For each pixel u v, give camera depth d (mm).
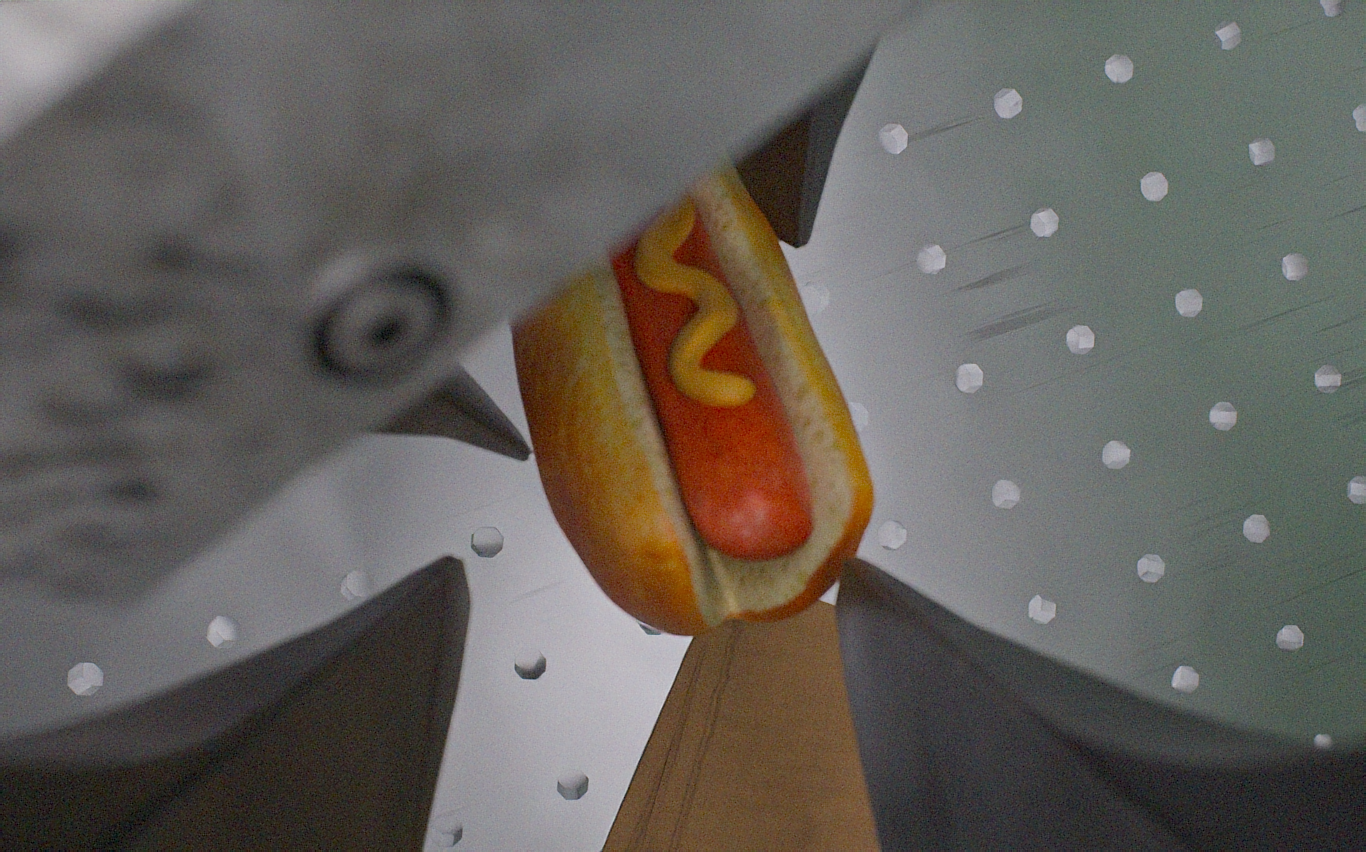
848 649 138
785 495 141
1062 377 426
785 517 141
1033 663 92
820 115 155
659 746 404
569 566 400
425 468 392
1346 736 447
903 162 415
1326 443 443
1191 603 436
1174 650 435
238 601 384
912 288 416
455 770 396
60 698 376
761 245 188
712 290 165
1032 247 423
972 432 421
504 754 399
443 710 130
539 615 399
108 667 378
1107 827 65
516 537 397
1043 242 423
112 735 69
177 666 382
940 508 420
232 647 384
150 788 61
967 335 420
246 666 89
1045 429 425
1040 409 425
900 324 416
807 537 145
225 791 69
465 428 163
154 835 60
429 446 392
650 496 145
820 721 411
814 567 155
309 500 387
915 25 414
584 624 402
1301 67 437
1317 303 441
